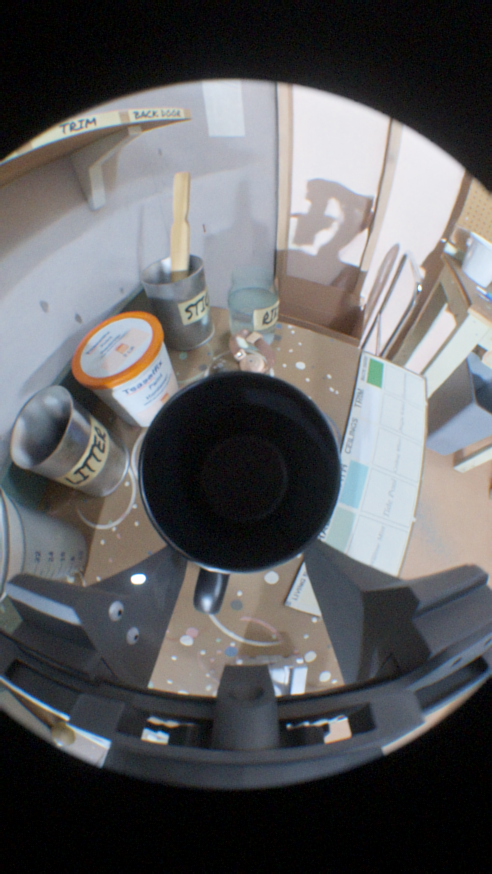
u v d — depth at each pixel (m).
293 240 0.934
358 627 0.054
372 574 0.064
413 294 0.501
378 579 0.060
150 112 0.089
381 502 0.281
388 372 0.363
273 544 0.108
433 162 0.278
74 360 0.265
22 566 0.163
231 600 0.254
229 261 0.650
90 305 0.313
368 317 1.122
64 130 0.054
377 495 0.285
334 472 0.091
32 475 0.296
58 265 0.227
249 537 0.138
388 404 0.338
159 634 0.073
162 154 0.235
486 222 0.303
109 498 0.318
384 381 0.356
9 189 0.100
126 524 0.302
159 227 0.349
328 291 0.951
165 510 0.107
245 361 0.383
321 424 0.096
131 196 0.255
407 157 0.326
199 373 0.392
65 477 0.234
